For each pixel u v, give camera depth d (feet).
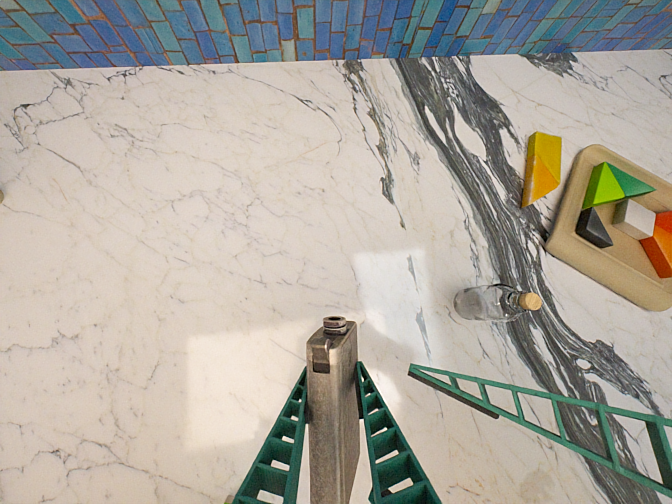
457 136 1.225
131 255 0.984
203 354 0.928
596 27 1.283
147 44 1.084
